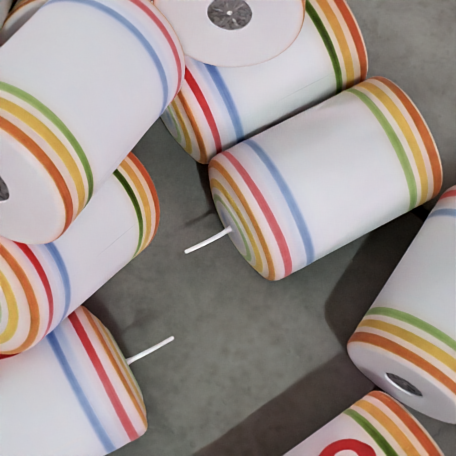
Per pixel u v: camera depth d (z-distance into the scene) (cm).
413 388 37.3
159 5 35.7
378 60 44.4
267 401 39.8
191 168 42.7
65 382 34.9
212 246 41.7
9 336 34.2
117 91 31.4
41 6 35.8
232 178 37.4
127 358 37.6
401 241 41.9
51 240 31.6
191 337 40.5
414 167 38.1
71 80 30.5
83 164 30.4
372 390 40.0
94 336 35.5
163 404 39.7
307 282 41.3
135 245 37.7
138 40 32.2
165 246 41.7
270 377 40.1
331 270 41.4
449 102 43.8
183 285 41.2
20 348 34.5
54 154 29.5
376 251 41.7
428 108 43.7
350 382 40.0
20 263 32.8
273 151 37.8
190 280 41.2
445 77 44.2
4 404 34.6
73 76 30.6
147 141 43.1
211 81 38.6
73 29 31.5
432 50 44.6
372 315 37.2
